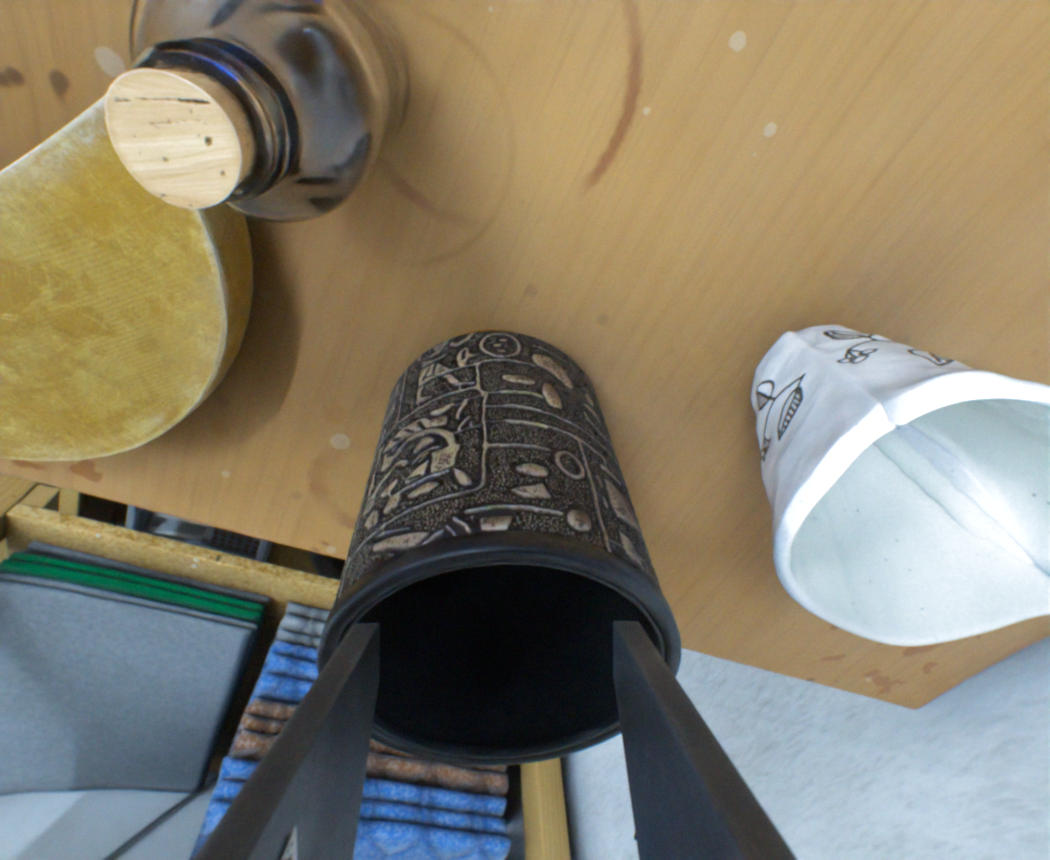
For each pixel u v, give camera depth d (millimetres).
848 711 420
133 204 145
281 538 251
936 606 174
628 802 606
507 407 151
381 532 126
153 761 853
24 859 877
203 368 173
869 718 405
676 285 195
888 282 198
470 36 153
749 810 57
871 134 172
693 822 64
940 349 214
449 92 160
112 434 185
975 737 351
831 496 200
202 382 175
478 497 122
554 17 152
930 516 191
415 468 138
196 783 903
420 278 189
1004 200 185
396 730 145
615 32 154
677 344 207
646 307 199
